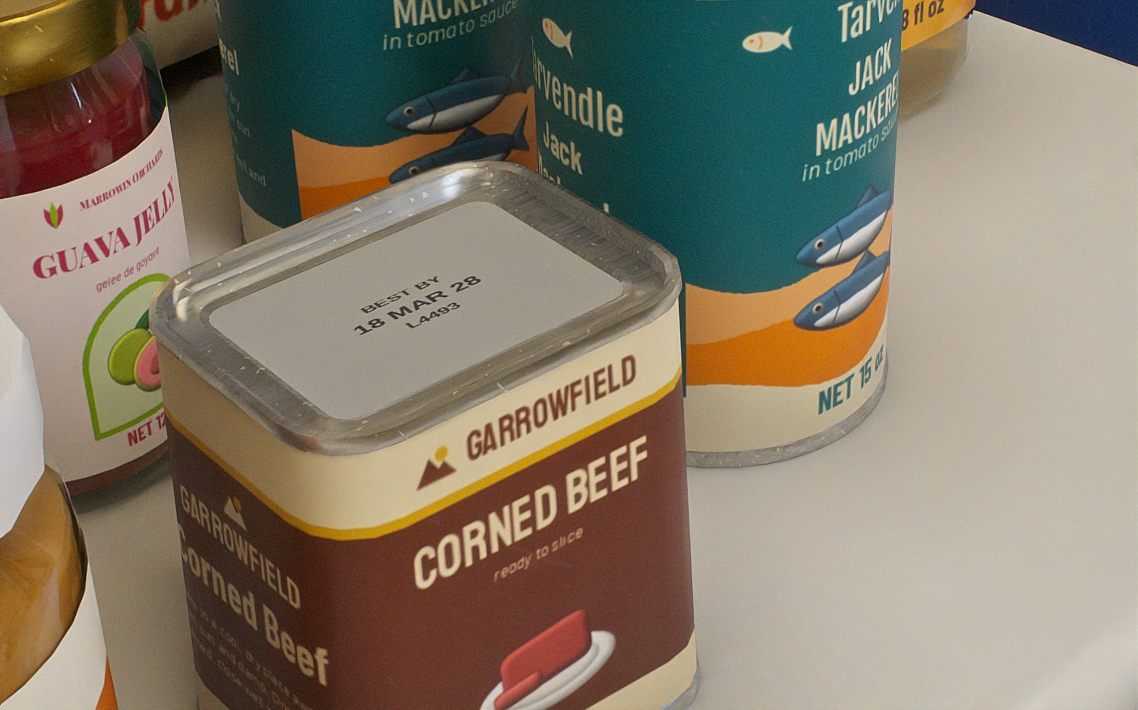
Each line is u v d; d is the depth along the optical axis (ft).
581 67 1.496
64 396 1.539
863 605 1.503
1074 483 1.601
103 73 1.527
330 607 1.226
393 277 1.304
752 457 1.624
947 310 1.783
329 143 1.735
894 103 1.560
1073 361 1.722
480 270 1.307
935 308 1.786
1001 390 1.694
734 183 1.500
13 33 1.400
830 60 1.471
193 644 1.390
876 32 1.492
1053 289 1.803
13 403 1.018
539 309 1.272
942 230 1.880
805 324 1.578
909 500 1.592
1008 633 1.475
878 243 1.600
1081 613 1.489
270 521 1.228
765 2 1.430
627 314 1.244
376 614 1.226
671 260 1.287
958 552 1.544
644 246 1.304
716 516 1.584
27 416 1.030
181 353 1.235
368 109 1.715
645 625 1.367
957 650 1.464
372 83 1.702
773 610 1.502
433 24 1.687
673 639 1.391
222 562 1.301
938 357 1.732
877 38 1.496
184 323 1.272
